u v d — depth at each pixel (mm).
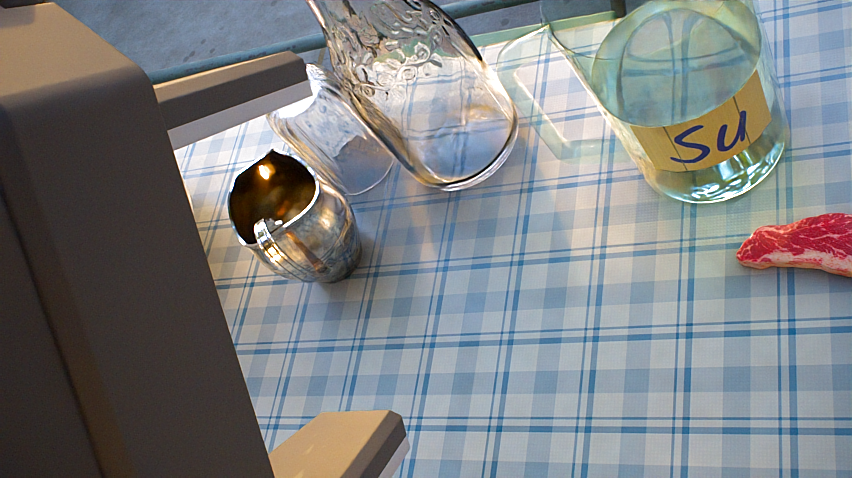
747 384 559
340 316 729
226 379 122
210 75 151
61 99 105
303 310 749
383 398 673
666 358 590
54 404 101
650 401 581
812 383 542
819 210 592
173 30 2454
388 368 684
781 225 590
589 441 587
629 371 597
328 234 689
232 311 785
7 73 103
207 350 120
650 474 559
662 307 608
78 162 105
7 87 101
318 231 683
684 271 614
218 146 903
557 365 623
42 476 99
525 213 696
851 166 596
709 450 550
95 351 104
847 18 651
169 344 114
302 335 737
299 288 763
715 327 585
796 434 532
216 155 897
